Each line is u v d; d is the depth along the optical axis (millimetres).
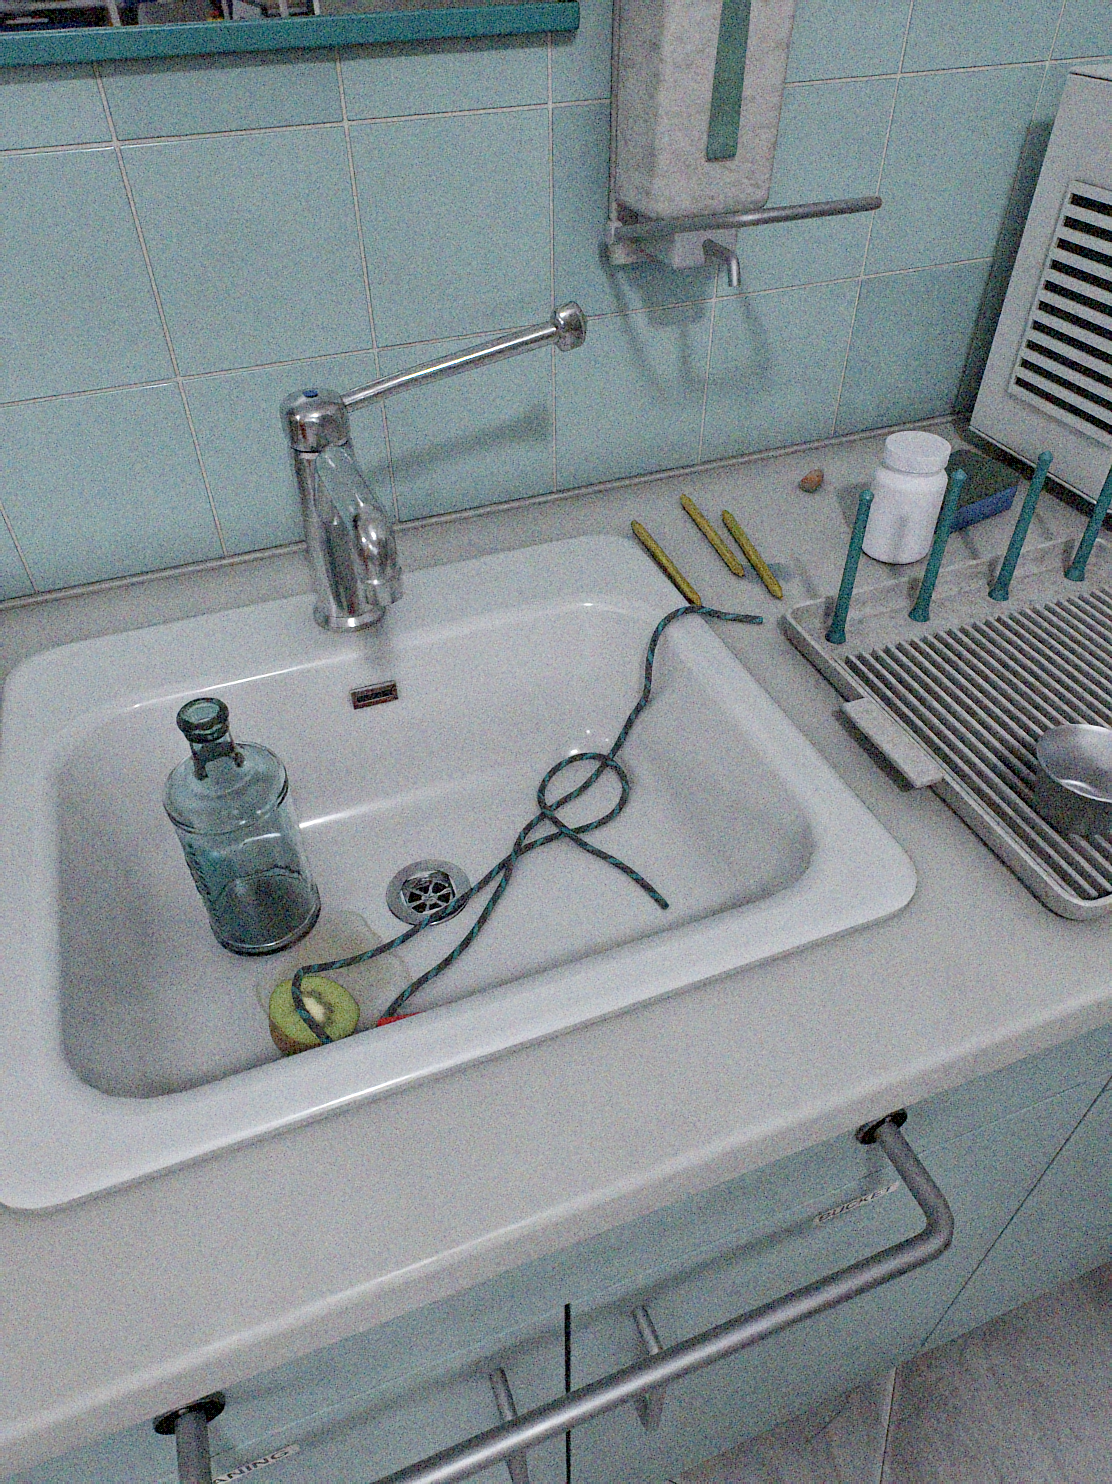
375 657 714
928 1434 1090
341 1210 421
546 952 671
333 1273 402
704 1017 489
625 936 680
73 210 629
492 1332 540
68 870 576
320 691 711
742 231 801
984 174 848
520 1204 422
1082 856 556
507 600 752
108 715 661
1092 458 822
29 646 732
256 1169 435
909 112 790
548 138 704
